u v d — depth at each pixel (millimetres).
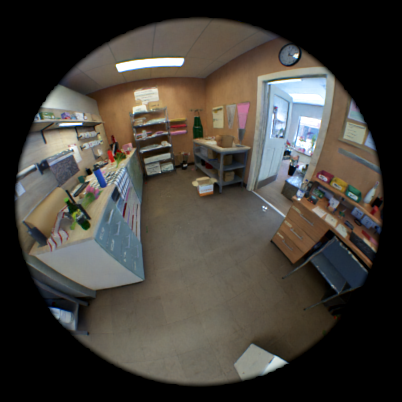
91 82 1099
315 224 730
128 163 1740
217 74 1803
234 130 2167
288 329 544
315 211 727
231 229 1607
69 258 498
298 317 599
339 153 668
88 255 558
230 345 553
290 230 1012
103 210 681
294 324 561
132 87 1841
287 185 2002
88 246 524
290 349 388
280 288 886
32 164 416
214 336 634
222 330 672
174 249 1404
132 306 827
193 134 3131
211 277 1102
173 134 2892
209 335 645
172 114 2637
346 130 510
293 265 1049
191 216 1869
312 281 830
